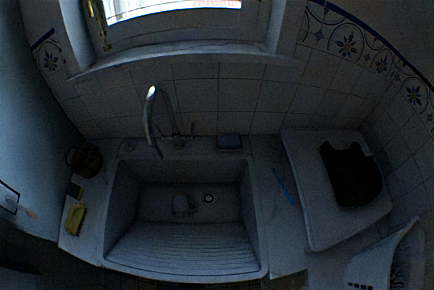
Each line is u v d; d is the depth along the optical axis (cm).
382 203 40.3
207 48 39.9
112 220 48.3
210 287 90.5
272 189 56.0
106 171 56.4
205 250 50.7
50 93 36.1
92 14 25.3
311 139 60.8
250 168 61.3
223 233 62.7
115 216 51.1
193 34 44.5
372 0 15.9
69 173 50.7
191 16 38.5
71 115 50.5
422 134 25.3
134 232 57.3
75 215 38.9
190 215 73.7
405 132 36.4
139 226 62.7
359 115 62.2
